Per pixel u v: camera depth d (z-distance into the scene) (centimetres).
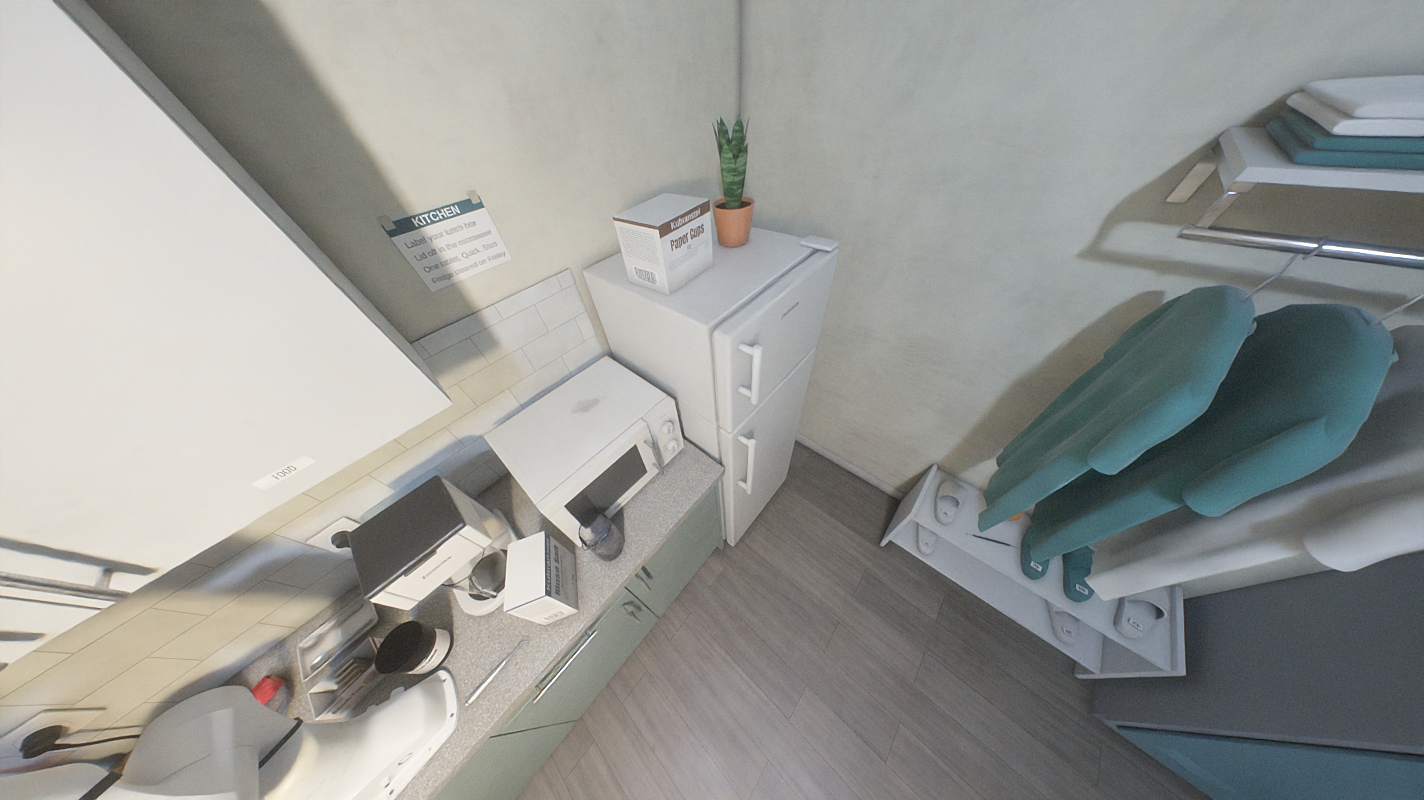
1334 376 49.5
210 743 45.6
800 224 131.1
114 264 31.9
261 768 51.2
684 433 122.3
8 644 37.1
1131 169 72.4
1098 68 68.0
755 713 132.9
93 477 36.4
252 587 76.5
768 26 100.9
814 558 170.3
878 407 158.6
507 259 85.6
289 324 42.0
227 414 41.5
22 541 34.9
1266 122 60.0
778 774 121.3
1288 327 59.3
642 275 86.1
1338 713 74.2
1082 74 69.7
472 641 82.0
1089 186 77.6
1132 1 61.7
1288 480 50.6
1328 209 60.8
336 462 52.2
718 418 99.7
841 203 116.4
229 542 70.0
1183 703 100.4
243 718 49.5
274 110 51.7
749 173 133.0
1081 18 66.1
